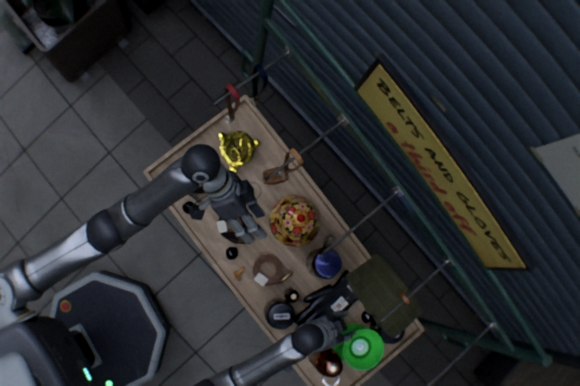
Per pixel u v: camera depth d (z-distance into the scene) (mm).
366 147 1042
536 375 1921
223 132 1619
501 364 2220
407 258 2421
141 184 2356
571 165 1029
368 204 2431
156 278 2320
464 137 1374
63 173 2331
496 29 949
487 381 2262
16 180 2308
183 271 2333
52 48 1971
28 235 2287
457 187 802
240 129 1624
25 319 1131
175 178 1019
